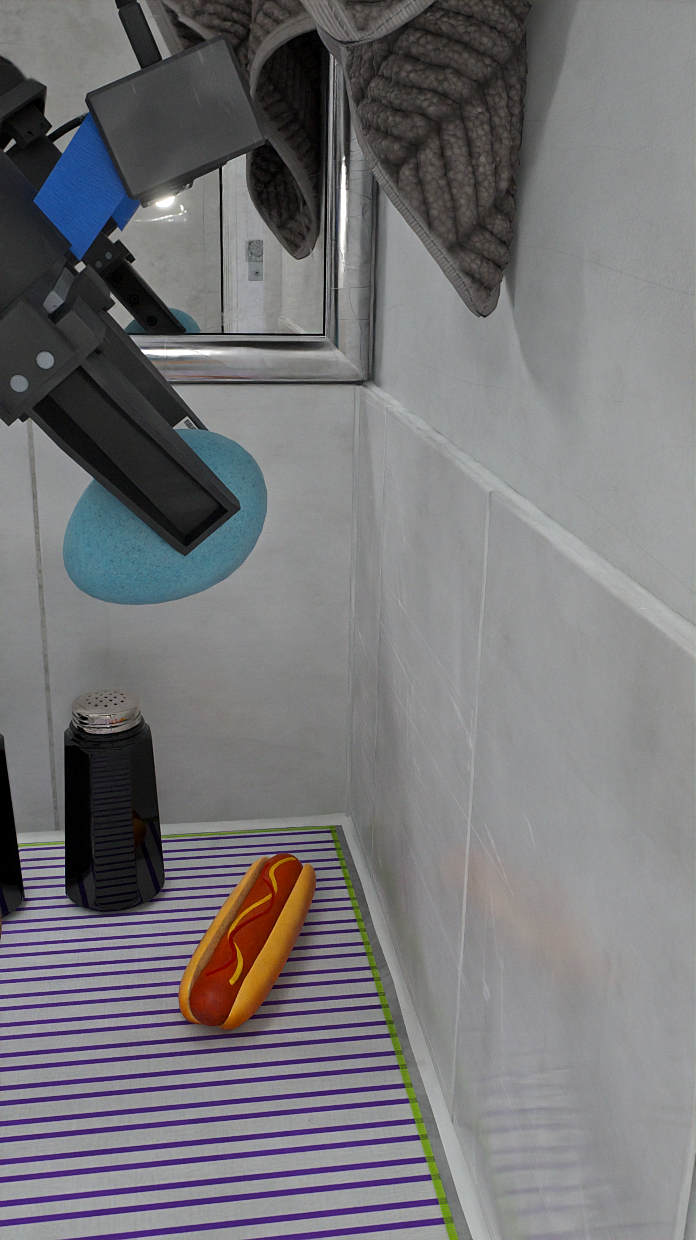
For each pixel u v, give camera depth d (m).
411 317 0.610
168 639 0.754
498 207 0.418
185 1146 0.528
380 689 0.682
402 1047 0.594
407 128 0.405
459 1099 0.522
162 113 0.349
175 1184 0.507
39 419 0.347
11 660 0.743
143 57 0.358
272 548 0.745
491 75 0.399
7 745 0.761
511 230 0.424
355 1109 0.552
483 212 0.412
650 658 0.302
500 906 0.447
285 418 0.720
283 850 0.775
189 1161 0.520
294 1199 0.501
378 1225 0.489
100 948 0.668
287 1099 0.557
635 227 0.325
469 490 0.472
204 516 0.398
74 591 0.735
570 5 0.369
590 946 0.352
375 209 0.697
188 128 0.352
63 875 0.741
